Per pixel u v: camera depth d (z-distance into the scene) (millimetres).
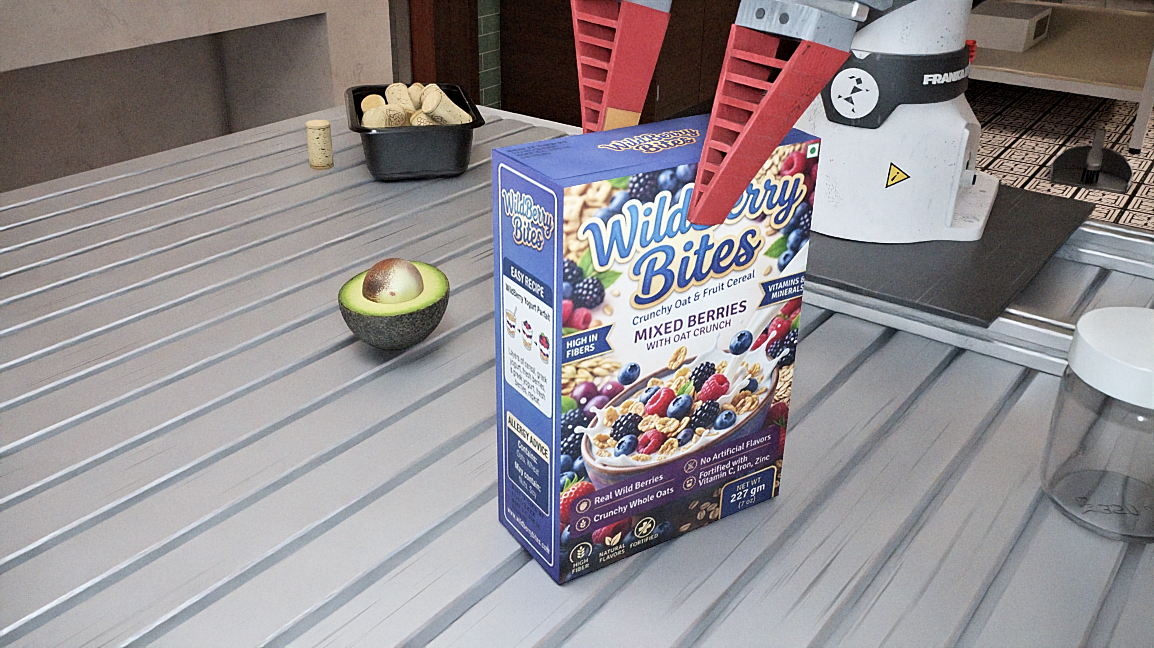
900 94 773
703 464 528
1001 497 576
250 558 519
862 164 801
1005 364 715
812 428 637
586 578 510
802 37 408
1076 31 4569
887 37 762
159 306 776
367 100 1052
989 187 910
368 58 2269
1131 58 4081
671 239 459
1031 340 702
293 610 487
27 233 899
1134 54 4150
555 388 462
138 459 595
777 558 545
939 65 768
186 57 2312
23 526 539
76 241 885
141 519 546
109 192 996
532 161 445
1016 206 894
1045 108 4291
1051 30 4580
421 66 3958
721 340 501
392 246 888
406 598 495
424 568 515
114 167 1063
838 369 705
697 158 455
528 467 503
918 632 480
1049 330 694
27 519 544
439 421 637
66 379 677
